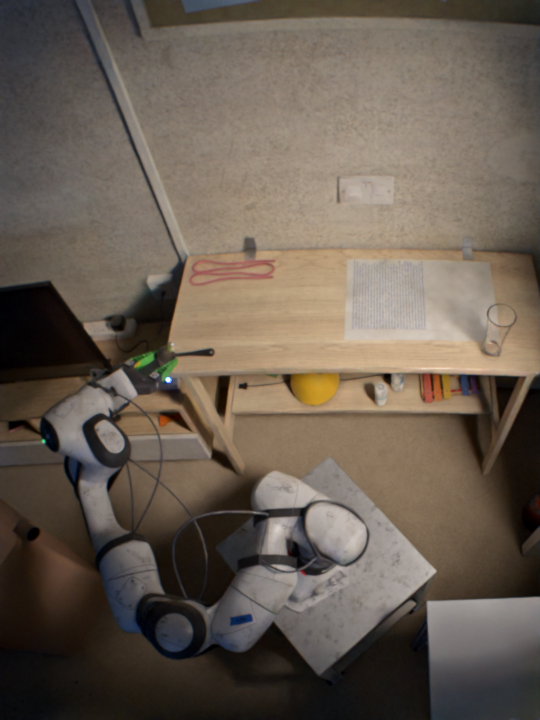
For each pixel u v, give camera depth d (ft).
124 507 6.602
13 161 3.606
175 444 6.012
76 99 3.202
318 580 4.190
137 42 2.881
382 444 6.907
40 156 3.602
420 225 4.615
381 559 4.542
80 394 3.148
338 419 7.011
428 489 6.725
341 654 4.297
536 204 4.322
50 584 4.942
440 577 6.386
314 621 4.375
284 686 5.975
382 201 4.318
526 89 3.284
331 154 3.871
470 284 4.704
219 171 3.965
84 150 3.613
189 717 5.841
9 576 4.312
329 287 4.668
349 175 4.077
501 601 3.817
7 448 5.898
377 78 3.245
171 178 3.984
